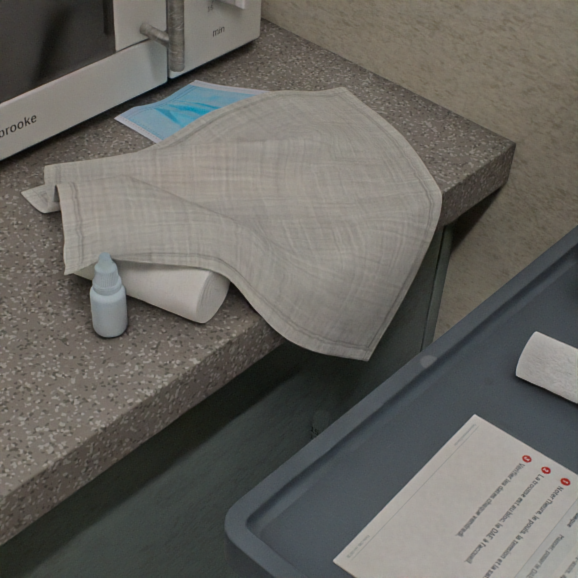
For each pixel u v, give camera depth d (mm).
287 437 967
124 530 831
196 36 935
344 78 988
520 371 719
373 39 982
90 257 714
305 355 915
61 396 683
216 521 943
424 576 612
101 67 869
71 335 724
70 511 761
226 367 744
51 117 854
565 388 707
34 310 739
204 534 937
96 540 807
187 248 719
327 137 879
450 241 1026
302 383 937
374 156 892
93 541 804
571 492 663
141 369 705
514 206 963
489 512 648
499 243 995
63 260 779
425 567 616
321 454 659
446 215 892
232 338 732
